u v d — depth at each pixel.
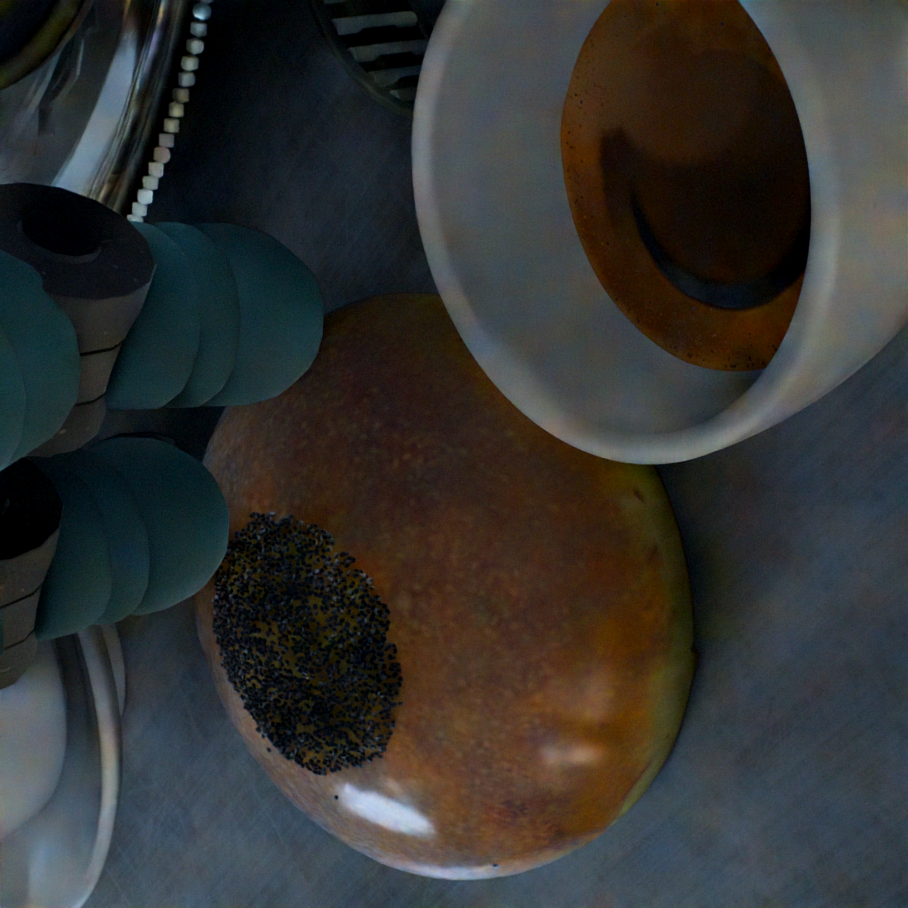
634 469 0.291
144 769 0.416
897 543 0.269
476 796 0.292
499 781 0.289
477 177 0.253
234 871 0.400
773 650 0.288
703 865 0.307
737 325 0.245
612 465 0.288
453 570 0.282
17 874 0.421
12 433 0.143
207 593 0.314
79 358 0.149
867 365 0.266
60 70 0.343
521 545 0.281
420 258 0.324
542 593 0.281
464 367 0.291
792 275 0.238
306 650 0.294
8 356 0.142
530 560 0.281
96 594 0.163
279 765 0.313
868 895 0.285
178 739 0.404
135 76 0.311
